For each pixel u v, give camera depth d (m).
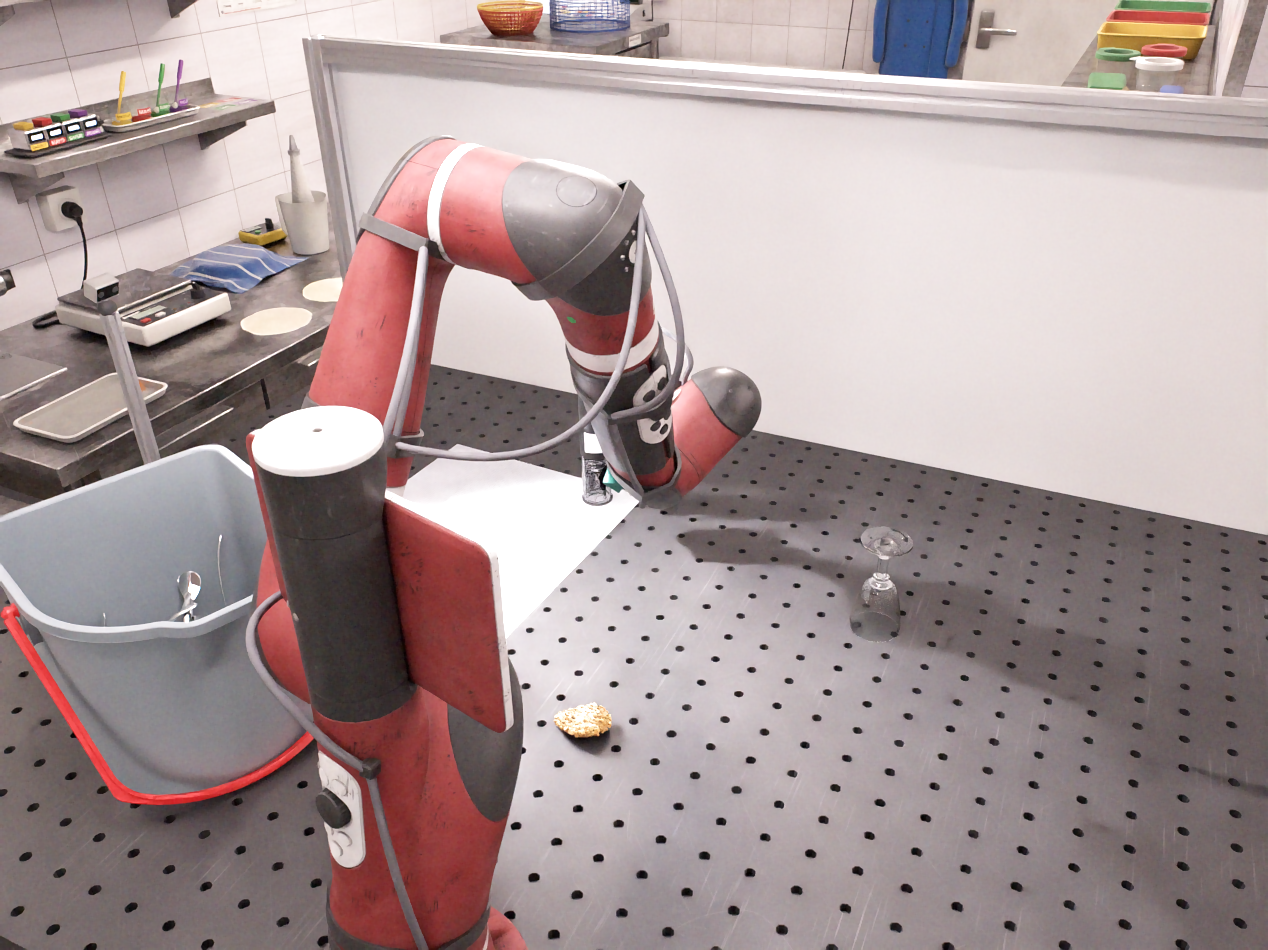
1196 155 1.421
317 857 1.122
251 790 1.202
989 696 1.323
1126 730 1.271
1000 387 1.691
